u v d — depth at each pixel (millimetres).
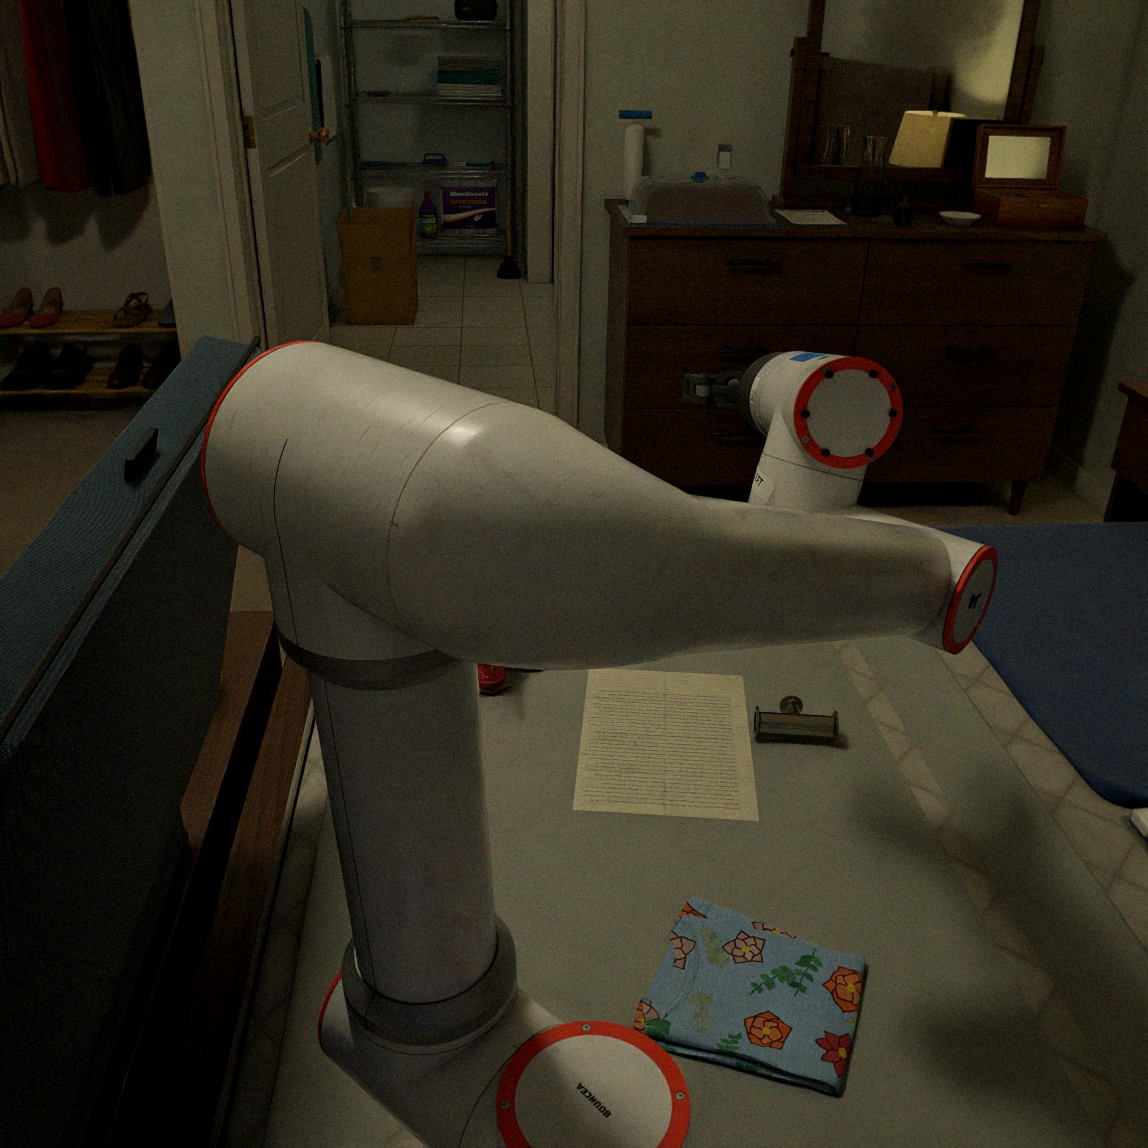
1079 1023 958
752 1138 855
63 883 578
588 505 424
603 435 3457
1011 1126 866
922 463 3077
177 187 2995
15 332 3596
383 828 582
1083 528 1888
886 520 758
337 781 581
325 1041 728
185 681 891
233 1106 892
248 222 3104
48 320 3639
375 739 551
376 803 573
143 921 1061
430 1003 654
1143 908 1085
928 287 2832
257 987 1007
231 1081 924
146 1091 1011
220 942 1132
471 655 454
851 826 1192
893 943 1041
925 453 3063
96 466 679
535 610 424
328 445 464
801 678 1457
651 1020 941
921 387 2965
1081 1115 875
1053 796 1243
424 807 578
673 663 1485
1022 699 1412
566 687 1427
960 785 1259
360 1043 685
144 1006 1025
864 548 599
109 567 577
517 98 6079
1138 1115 875
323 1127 856
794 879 1117
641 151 2934
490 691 1405
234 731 1422
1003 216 2812
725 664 1485
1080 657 1508
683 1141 610
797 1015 951
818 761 1296
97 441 3633
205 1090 974
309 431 474
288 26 3486
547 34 5257
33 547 578
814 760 1297
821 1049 912
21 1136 585
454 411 451
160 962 1074
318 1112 868
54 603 538
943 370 2947
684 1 2878
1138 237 3042
